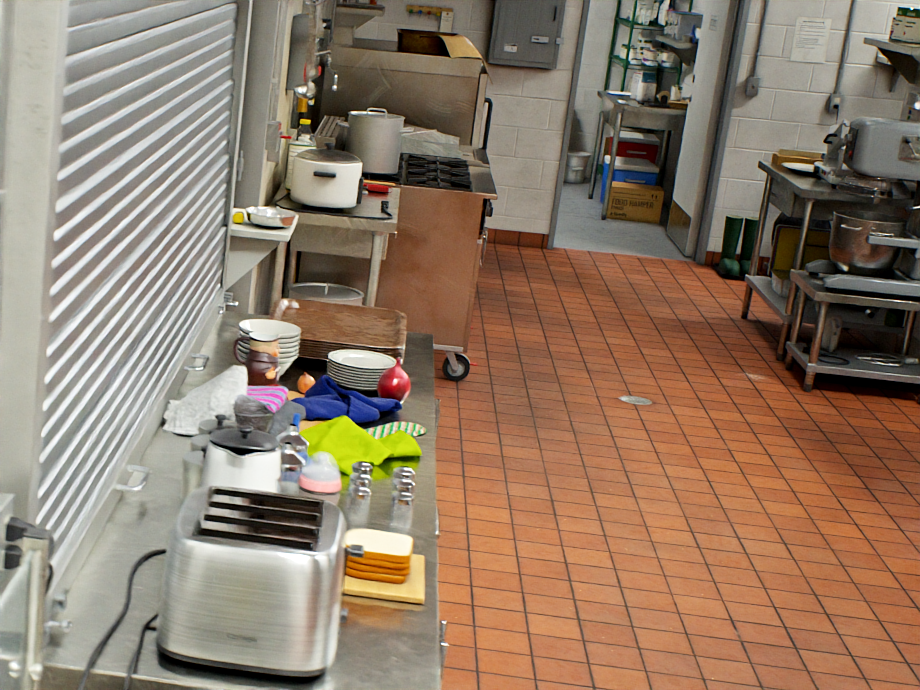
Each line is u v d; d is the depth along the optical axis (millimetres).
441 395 7442
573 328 8977
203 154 4024
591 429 7102
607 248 11503
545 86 11014
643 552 5685
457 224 7442
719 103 11021
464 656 4740
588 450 6799
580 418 7256
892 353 8355
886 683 4790
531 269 10529
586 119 14878
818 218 8651
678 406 7581
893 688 4760
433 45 8894
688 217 11446
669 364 8353
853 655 4968
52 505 2502
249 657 2412
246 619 2398
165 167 3407
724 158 10959
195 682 2386
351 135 7490
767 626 5134
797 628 5137
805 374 8376
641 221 12766
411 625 2643
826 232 9212
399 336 4255
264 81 5966
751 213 11027
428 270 7518
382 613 2681
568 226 12289
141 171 3082
